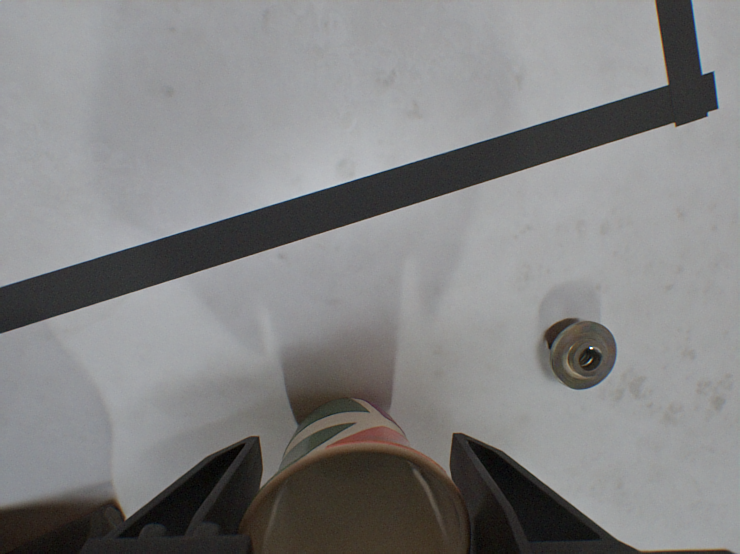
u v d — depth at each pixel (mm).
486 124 129
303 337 131
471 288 137
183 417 130
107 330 122
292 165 123
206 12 113
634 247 144
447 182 130
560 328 145
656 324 150
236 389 131
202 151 118
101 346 123
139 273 121
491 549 79
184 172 118
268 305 128
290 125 121
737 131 143
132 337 123
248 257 125
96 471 128
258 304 128
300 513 113
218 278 125
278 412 134
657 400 156
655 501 163
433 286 135
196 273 123
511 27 126
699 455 163
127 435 128
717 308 153
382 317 134
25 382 121
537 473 153
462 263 135
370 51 121
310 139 122
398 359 137
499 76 128
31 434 124
